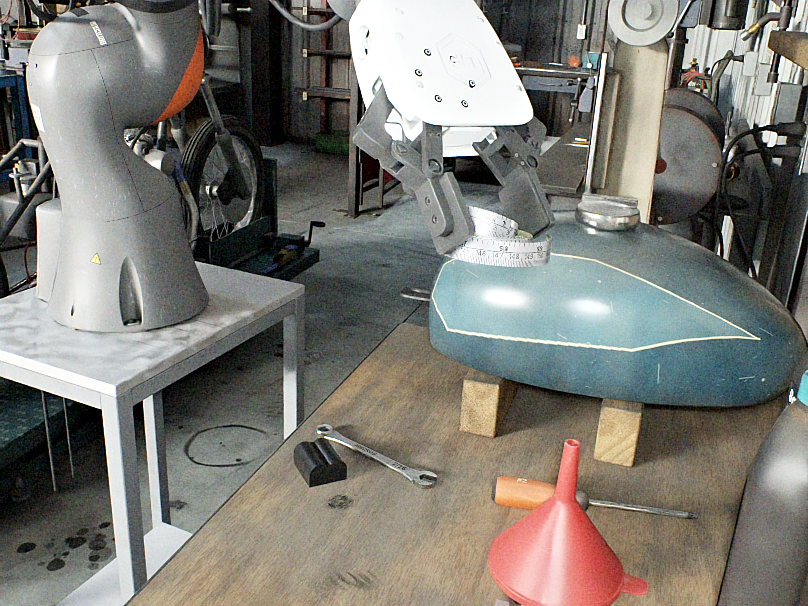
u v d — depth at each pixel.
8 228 2.273
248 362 3.098
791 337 0.825
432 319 0.923
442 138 0.480
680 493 0.807
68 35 1.043
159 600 0.634
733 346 0.802
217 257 3.469
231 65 7.568
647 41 1.170
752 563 0.544
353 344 3.302
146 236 1.157
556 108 6.749
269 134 7.317
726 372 0.809
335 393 0.974
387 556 0.696
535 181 0.506
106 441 1.047
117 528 1.094
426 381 1.016
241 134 3.533
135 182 1.133
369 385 0.998
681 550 0.722
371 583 0.663
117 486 1.065
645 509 0.752
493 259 0.469
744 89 4.085
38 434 2.258
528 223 0.511
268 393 2.868
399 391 0.987
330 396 0.967
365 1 0.493
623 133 1.278
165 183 1.187
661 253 0.828
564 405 0.972
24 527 2.106
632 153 1.284
